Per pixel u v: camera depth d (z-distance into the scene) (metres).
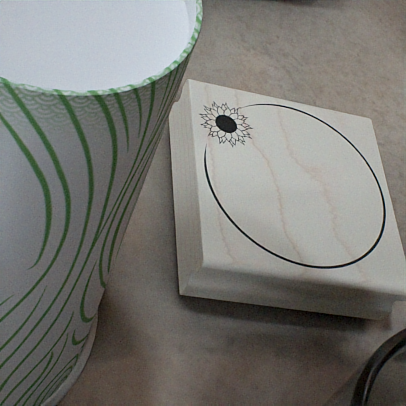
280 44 0.323
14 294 0.153
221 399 0.225
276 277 0.231
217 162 0.245
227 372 0.231
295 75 0.316
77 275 0.160
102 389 0.215
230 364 0.233
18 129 0.123
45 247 0.146
